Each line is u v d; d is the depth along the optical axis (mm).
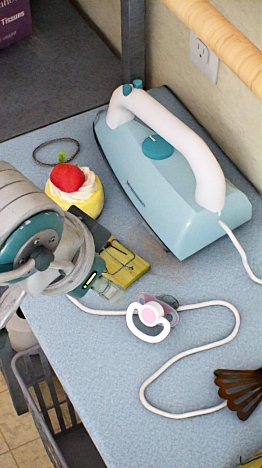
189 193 957
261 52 290
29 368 1533
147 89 1290
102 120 1082
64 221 560
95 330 926
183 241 949
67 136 1132
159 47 1182
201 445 832
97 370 892
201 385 878
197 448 830
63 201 1001
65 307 947
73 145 1120
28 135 1134
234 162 1104
